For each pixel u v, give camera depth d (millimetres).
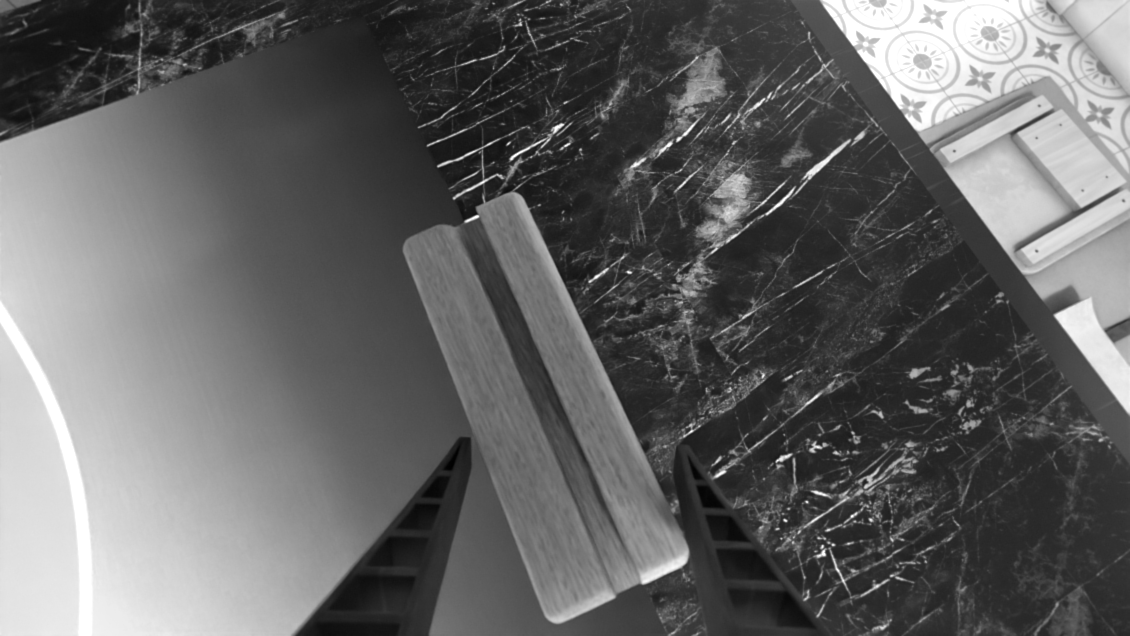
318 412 479
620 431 193
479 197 537
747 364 501
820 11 608
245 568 446
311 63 569
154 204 524
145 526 452
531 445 195
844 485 476
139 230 517
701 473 188
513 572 450
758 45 591
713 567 151
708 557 154
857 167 556
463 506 462
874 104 580
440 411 482
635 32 591
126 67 562
